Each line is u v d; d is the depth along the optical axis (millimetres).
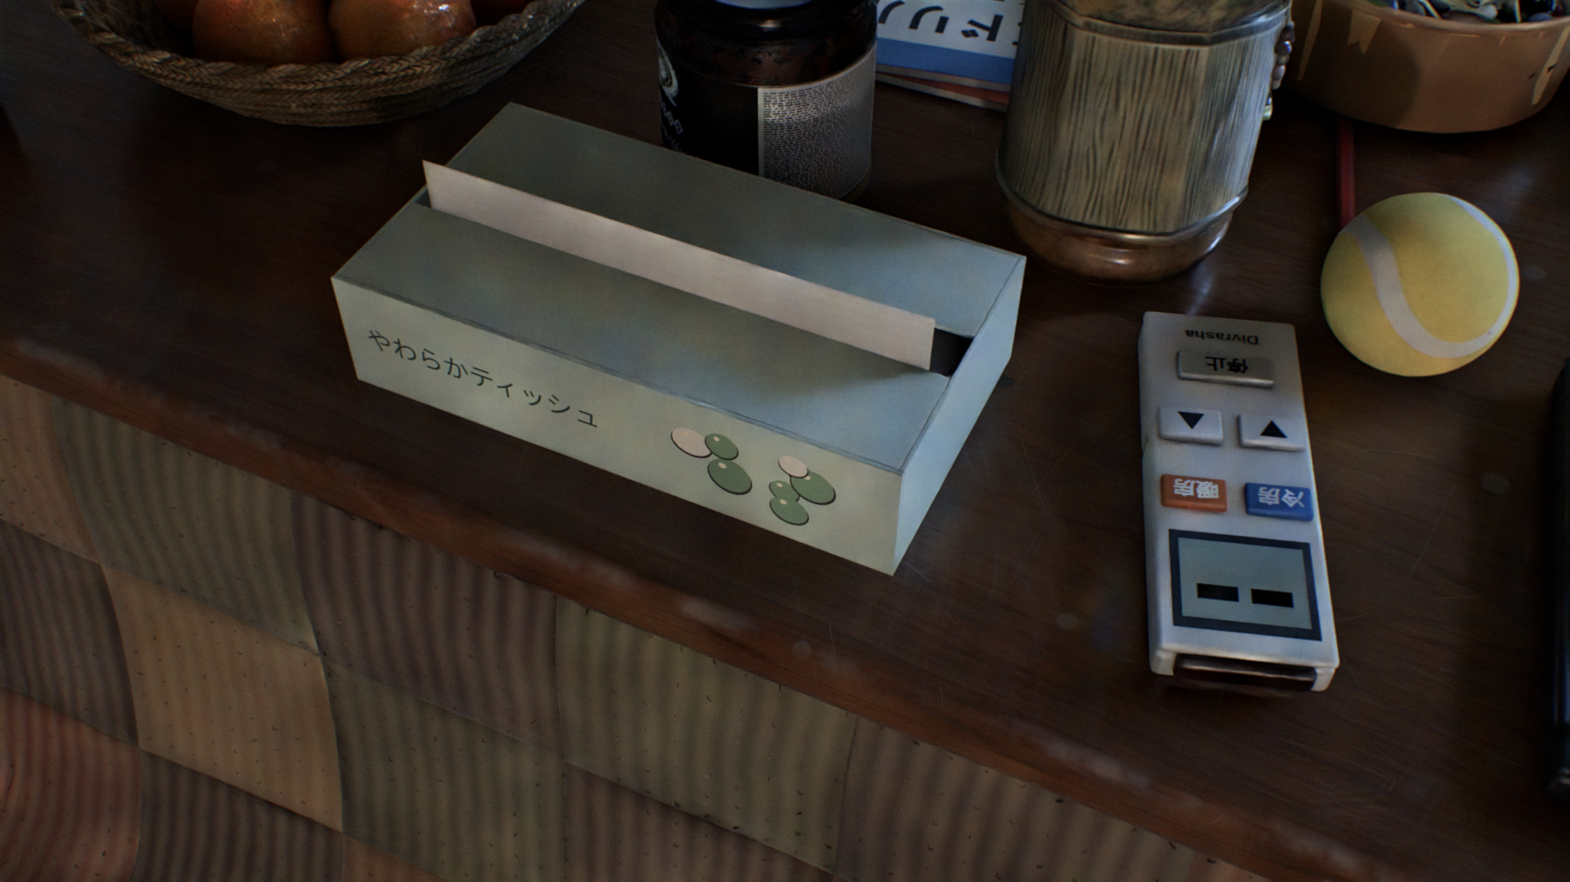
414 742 712
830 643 510
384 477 557
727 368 524
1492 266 553
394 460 562
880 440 503
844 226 575
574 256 562
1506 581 531
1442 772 480
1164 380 570
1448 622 519
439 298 546
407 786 735
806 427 507
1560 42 668
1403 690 501
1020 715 493
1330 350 606
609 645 603
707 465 532
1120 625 517
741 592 524
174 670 765
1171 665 497
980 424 578
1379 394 590
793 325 539
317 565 654
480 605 623
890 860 607
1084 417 581
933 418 510
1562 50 675
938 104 713
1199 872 537
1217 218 608
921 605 521
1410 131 703
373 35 655
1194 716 493
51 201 659
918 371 525
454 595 626
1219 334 587
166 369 592
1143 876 548
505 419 566
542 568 543
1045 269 637
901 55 721
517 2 709
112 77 720
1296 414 559
